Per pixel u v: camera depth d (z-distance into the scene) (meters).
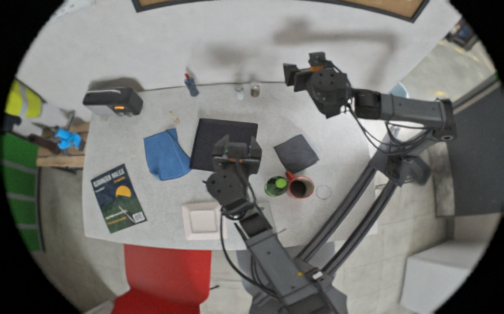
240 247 0.744
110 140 0.840
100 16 0.427
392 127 0.856
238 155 0.449
